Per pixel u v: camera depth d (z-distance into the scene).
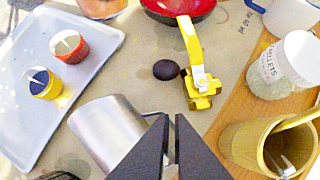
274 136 0.222
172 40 0.312
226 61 0.300
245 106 0.279
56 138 0.271
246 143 0.169
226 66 0.297
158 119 0.115
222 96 0.284
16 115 0.280
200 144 0.085
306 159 0.141
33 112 0.282
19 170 0.253
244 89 0.286
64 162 0.260
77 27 0.324
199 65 0.237
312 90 0.282
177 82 0.292
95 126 0.194
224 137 0.242
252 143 0.156
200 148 0.082
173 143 0.267
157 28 0.319
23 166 0.247
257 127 0.167
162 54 0.305
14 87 0.295
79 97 0.288
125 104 0.221
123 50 0.309
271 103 0.279
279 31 0.293
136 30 0.319
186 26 0.239
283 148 0.196
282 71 0.190
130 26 0.322
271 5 0.279
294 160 0.159
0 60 0.312
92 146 0.193
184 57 0.303
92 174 0.255
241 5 0.334
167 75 0.263
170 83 0.291
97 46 0.311
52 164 0.258
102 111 0.201
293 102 0.278
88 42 0.314
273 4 0.270
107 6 0.282
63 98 0.287
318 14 0.207
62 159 0.261
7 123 0.276
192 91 0.248
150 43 0.311
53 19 0.334
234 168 0.253
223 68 0.296
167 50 0.307
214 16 0.325
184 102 0.283
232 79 0.291
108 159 0.185
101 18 0.313
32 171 0.254
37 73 0.279
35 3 1.362
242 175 0.249
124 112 0.211
